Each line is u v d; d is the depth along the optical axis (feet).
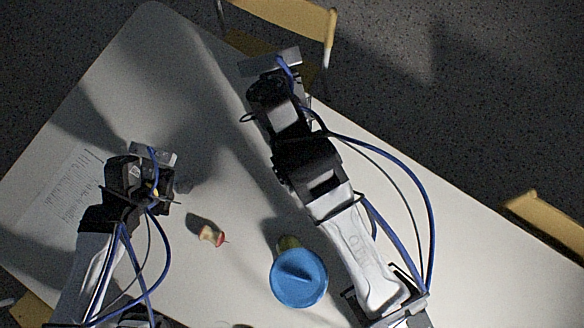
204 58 3.791
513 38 5.725
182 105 3.712
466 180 5.377
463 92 5.609
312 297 2.646
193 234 3.482
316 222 1.810
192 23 3.867
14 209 3.606
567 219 3.162
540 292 3.249
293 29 4.081
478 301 3.261
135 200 2.624
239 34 4.687
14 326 5.309
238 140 3.622
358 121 5.606
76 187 3.613
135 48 3.848
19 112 5.896
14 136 5.827
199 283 3.401
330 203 1.812
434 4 5.886
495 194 5.322
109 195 2.511
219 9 4.392
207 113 3.685
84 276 2.153
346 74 5.746
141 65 3.811
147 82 3.774
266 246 3.432
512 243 3.333
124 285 3.429
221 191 3.541
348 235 1.831
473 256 3.330
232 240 3.456
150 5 3.929
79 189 3.608
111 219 2.308
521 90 5.573
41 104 5.901
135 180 2.581
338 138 1.980
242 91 3.708
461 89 5.619
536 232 3.593
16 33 6.153
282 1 3.789
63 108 3.769
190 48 3.818
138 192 2.696
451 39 5.768
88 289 2.121
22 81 5.990
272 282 2.672
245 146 3.608
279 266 2.696
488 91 5.594
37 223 3.568
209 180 3.566
